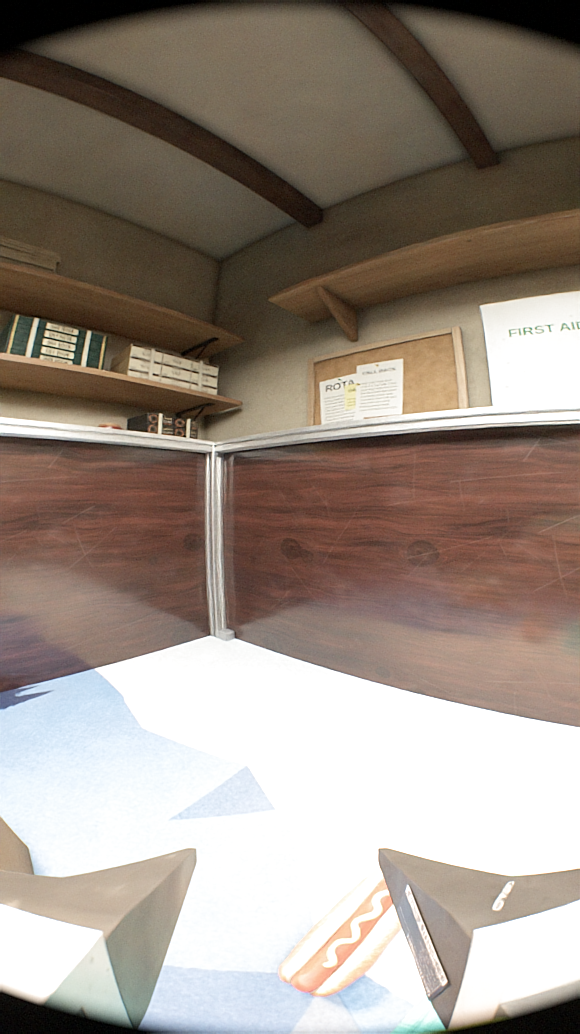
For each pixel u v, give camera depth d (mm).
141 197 886
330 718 501
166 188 853
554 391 622
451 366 855
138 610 710
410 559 570
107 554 655
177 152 661
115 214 967
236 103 453
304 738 446
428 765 370
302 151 694
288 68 311
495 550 487
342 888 182
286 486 714
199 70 297
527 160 548
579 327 561
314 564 687
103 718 461
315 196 951
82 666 611
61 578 585
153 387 1043
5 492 503
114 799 289
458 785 323
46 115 358
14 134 397
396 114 488
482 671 501
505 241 576
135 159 666
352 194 930
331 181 857
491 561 492
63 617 587
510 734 417
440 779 339
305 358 1164
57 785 293
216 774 358
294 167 780
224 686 603
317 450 663
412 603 571
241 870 204
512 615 474
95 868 180
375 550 607
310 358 1151
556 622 435
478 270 720
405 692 578
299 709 529
